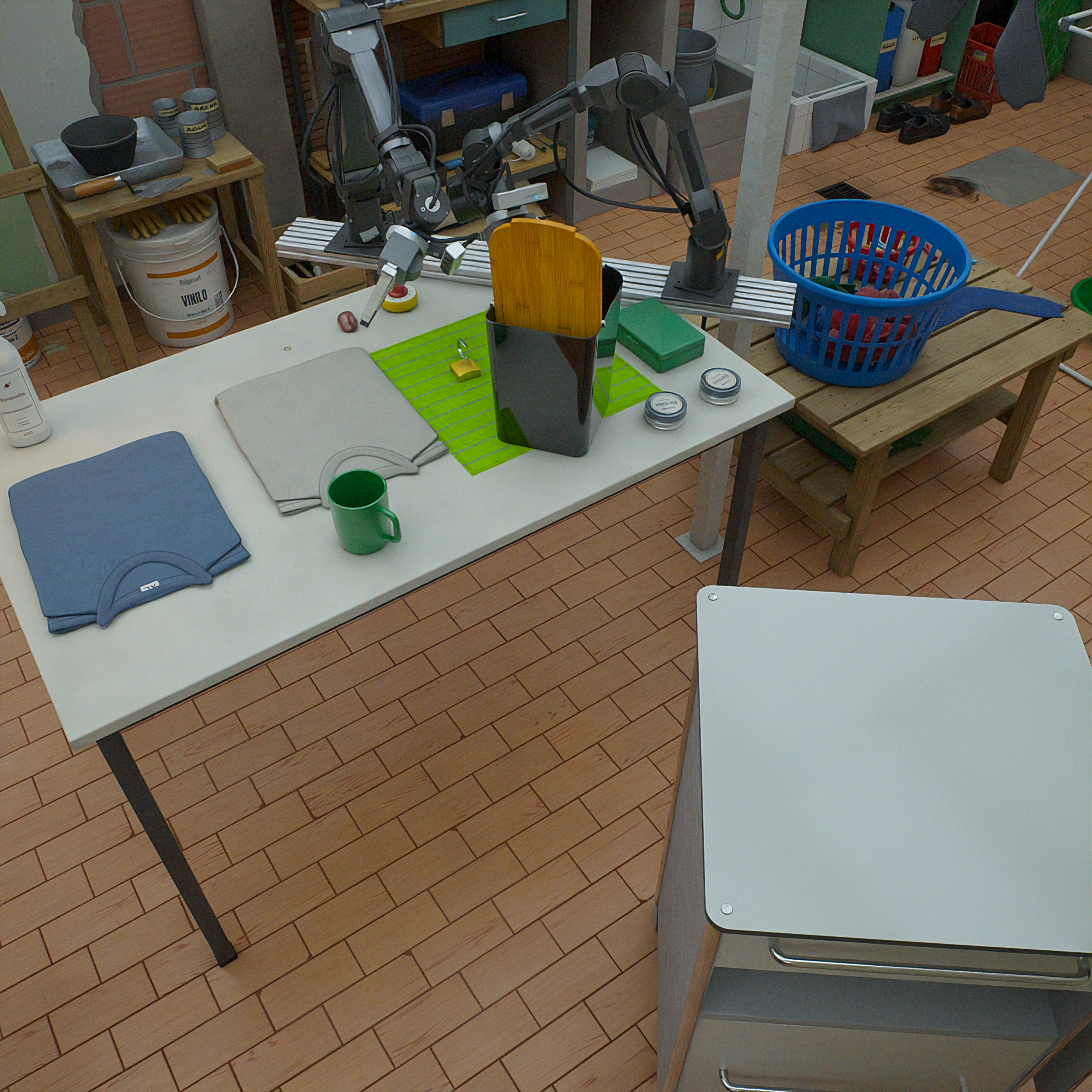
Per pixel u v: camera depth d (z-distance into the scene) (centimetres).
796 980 120.3
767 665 118.6
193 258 293.3
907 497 266.0
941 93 443.4
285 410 168.1
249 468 159.7
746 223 190.7
